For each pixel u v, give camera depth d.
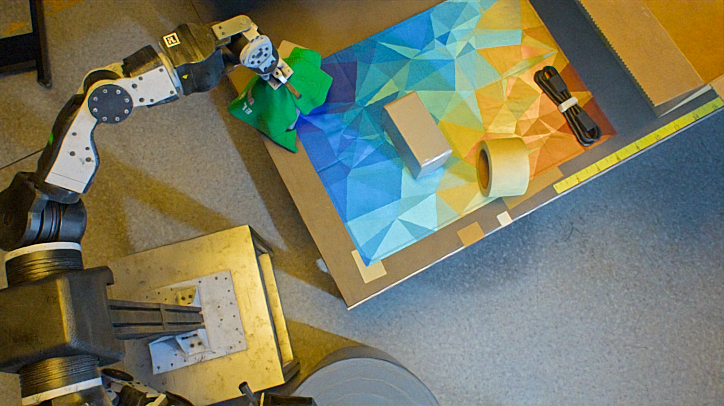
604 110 1.155
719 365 1.884
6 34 2.152
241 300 1.456
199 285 1.455
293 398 0.853
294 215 1.994
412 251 1.083
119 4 2.186
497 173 1.004
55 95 2.095
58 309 0.697
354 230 1.091
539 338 1.900
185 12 2.180
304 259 1.957
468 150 1.130
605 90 1.165
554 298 1.932
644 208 2.009
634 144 1.138
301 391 1.276
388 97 1.156
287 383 1.860
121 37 2.153
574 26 1.200
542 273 1.952
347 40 1.188
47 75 2.031
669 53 0.985
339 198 1.106
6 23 2.163
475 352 1.888
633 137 1.141
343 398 1.274
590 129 1.119
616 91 1.165
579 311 1.922
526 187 1.023
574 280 1.947
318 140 1.133
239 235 1.497
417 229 1.092
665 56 0.972
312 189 1.111
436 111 1.148
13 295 0.700
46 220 0.755
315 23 1.197
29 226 0.737
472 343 1.894
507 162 1.003
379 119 1.144
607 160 1.129
